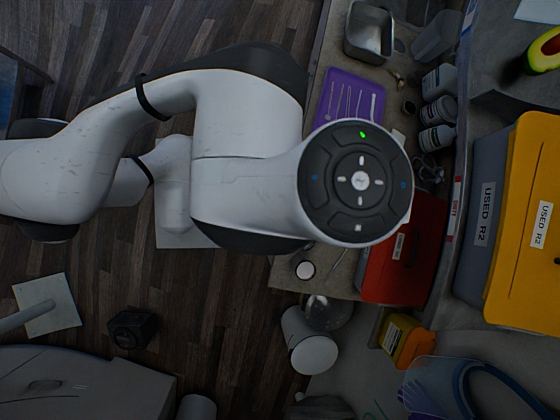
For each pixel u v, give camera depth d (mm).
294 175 136
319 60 871
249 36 1722
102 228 1641
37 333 1567
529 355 449
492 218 368
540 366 436
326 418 958
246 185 162
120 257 1664
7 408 1172
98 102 199
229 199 171
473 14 460
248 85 171
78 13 1550
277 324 1760
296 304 1792
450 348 635
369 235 138
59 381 1268
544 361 432
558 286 347
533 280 342
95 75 1582
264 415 1818
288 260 877
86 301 1627
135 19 1601
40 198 190
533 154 334
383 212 132
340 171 131
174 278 1715
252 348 1790
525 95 469
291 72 182
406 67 914
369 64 894
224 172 172
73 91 1563
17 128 274
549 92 475
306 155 133
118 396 1217
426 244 808
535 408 416
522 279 339
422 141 896
